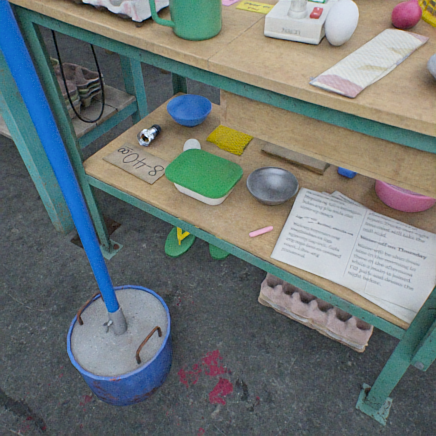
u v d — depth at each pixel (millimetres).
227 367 1038
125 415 968
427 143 513
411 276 788
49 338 1100
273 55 601
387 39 613
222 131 1157
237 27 667
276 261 840
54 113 1006
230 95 671
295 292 1083
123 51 703
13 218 1399
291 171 1037
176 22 624
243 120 688
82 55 2207
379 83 541
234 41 633
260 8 712
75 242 1316
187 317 1133
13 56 474
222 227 906
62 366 1049
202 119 1140
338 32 586
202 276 1225
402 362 809
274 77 558
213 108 1242
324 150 636
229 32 655
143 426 952
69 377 1030
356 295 785
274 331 1103
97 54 2217
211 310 1146
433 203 925
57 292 1196
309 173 1031
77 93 1242
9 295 1193
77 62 2154
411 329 737
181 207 951
